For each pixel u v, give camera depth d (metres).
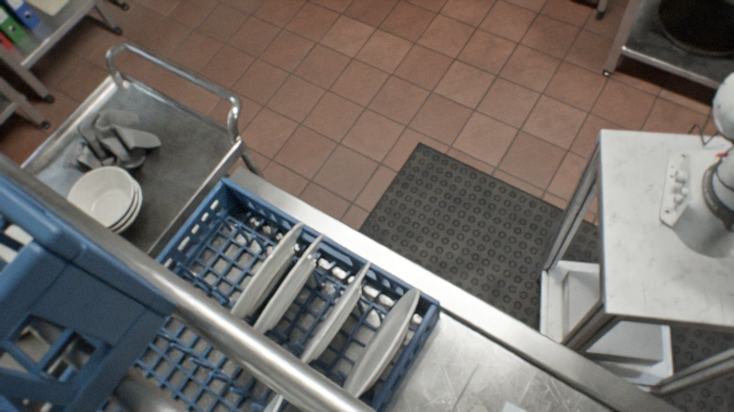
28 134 2.475
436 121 2.233
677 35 2.058
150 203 1.206
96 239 0.397
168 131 1.291
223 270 1.076
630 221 1.008
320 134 2.276
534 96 2.230
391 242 2.011
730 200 0.839
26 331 1.083
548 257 1.652
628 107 2.153
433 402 0.930
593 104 2.182
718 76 1.957
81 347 0.361
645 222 1.003
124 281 0.305
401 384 0.950
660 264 0.965
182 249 1.085
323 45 2.497
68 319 0.281
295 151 2.250
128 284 0.309
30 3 2.504
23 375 0.276
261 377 0.343
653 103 2.150
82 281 0.278
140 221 1.188
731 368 1.165
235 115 1.182
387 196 2.098
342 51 2.464
